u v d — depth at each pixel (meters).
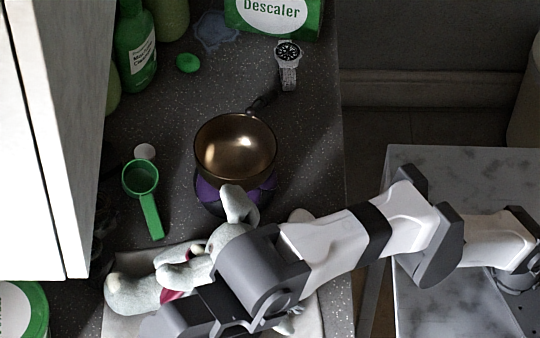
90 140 0.969
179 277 1.374
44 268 0.948
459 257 1.254
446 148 1.707
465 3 2.674
